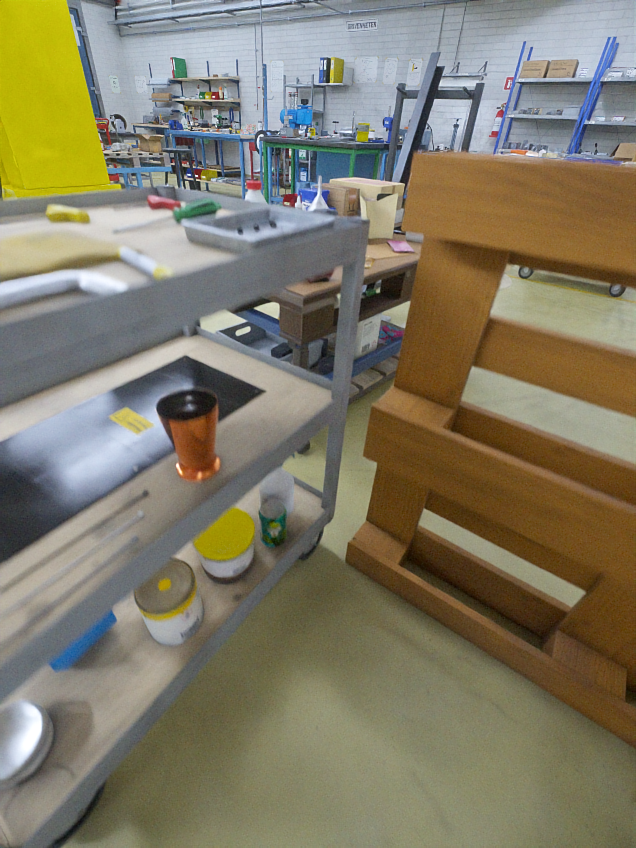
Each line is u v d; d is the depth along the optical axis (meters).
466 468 0.730
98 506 0.576
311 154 7.318
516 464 0.669
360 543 1.083
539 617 0.962
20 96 2.325
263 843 0.692
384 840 0.701
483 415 0.789
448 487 0.778
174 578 0.734
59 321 0.303
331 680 0.900
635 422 1.781
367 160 4.885
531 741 0.825
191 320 0.408
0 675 0.388
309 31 6.511
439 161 0.517
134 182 7.546
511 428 0.767
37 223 0.622
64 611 0.452
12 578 0.482
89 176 2.757
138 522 0.556
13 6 2.153
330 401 0.821
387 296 1.460
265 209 0.677
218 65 7.744
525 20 5.002
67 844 0.681
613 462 0.685
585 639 0.884
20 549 0.512
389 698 0.876
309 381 0.881
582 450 0.707
